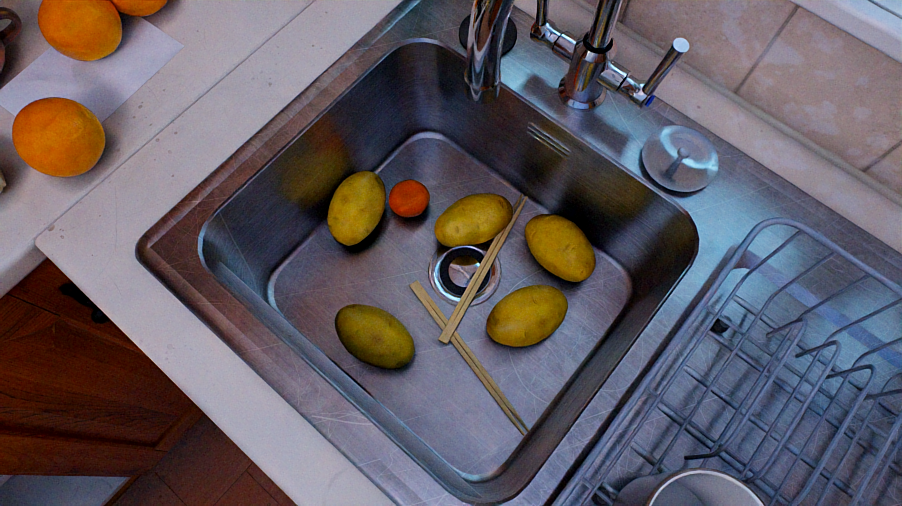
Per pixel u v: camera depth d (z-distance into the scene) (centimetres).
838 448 54.3
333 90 67.5
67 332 78.6
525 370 73.4
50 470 94.5
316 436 54.4
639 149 64.7
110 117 66.6
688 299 58.7
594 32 57.4
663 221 65.8
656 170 62.9
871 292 58.9
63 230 61.7
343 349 74.4
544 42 63.6
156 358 57.1
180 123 66.3
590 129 65.6
